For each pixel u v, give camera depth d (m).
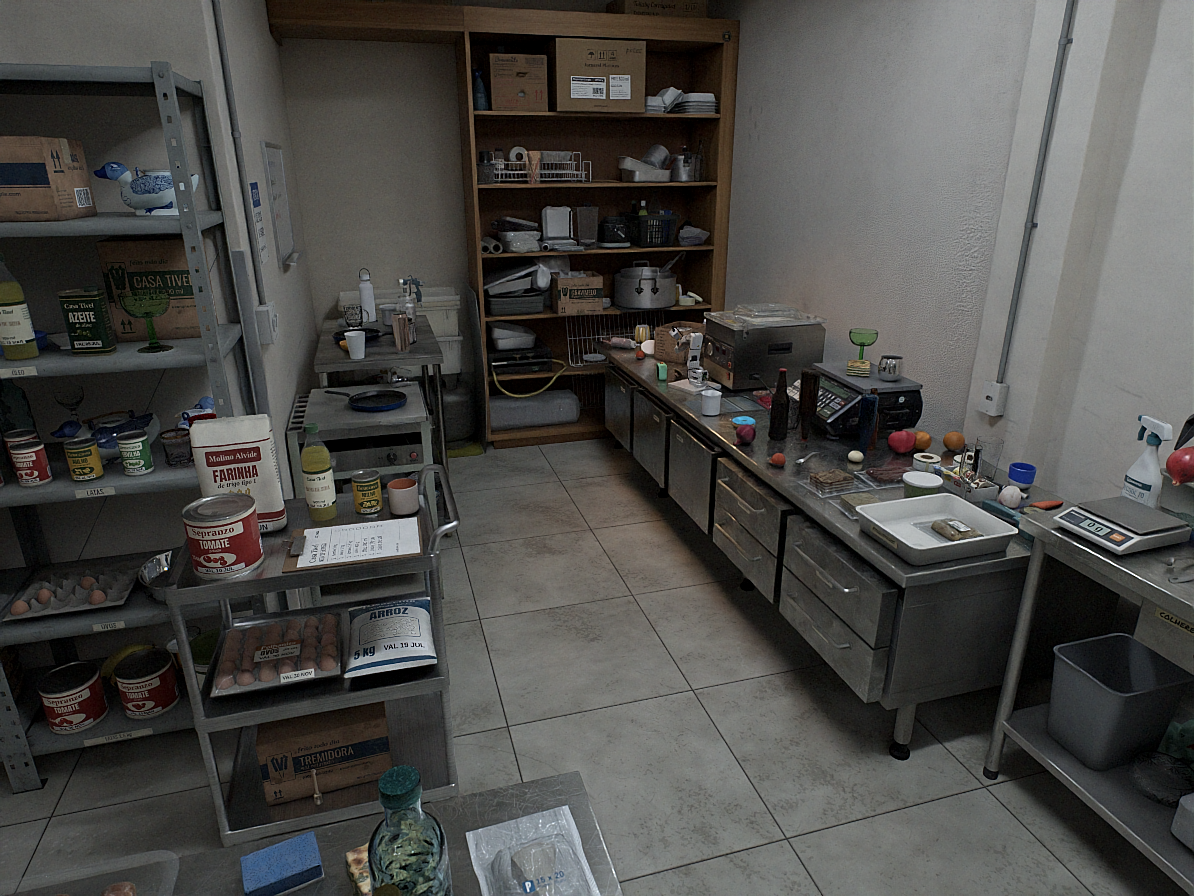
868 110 3.441
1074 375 2.554
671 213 4.918
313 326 4.655
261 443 1.895
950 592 2.135
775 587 2.686
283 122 4.100
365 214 4.694
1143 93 2.236
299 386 3.538
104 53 2.097
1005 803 2.207
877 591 2.096
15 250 2.191
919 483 2.450
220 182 2.277
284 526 1.988
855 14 3.461
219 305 2.387
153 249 2.083
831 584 2.317
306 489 2.008
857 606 2.196
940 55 2.989
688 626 3.059
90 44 2.082
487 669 2.803
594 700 2.638
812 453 2.882
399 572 1.803
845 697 2.648
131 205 2.018
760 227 4.494
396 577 3.433
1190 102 2.113
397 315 3.394
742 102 4.551
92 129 2.147
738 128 4.631
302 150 4.483
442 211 4.813
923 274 3.205
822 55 3.734
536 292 4.866
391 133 4.584
